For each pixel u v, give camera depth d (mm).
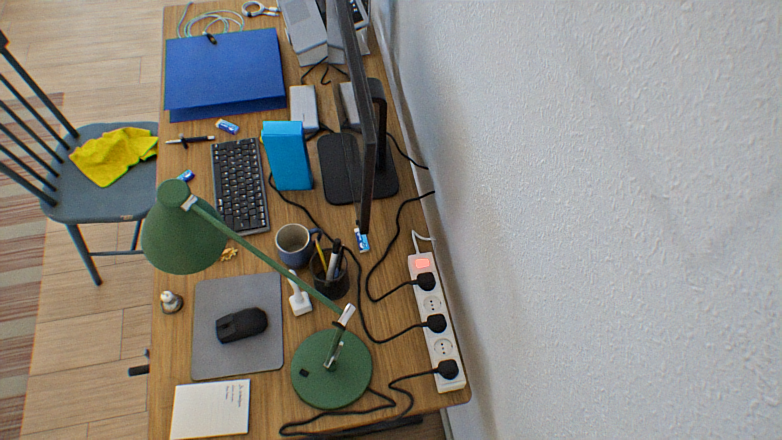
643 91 461
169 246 871
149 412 1114
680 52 408
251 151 1455
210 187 1412
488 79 852
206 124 1525
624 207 520
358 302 1247
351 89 1050
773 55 328
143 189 1754
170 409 1118
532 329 835
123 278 2079
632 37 464
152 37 2796
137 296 2042
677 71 415
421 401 1140
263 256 830
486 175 944
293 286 1142
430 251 1329
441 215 1380
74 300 2027
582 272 632
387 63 1876
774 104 332
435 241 1361
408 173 1453
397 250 1328
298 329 1215
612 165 529
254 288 1261
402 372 1171
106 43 2763
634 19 457
